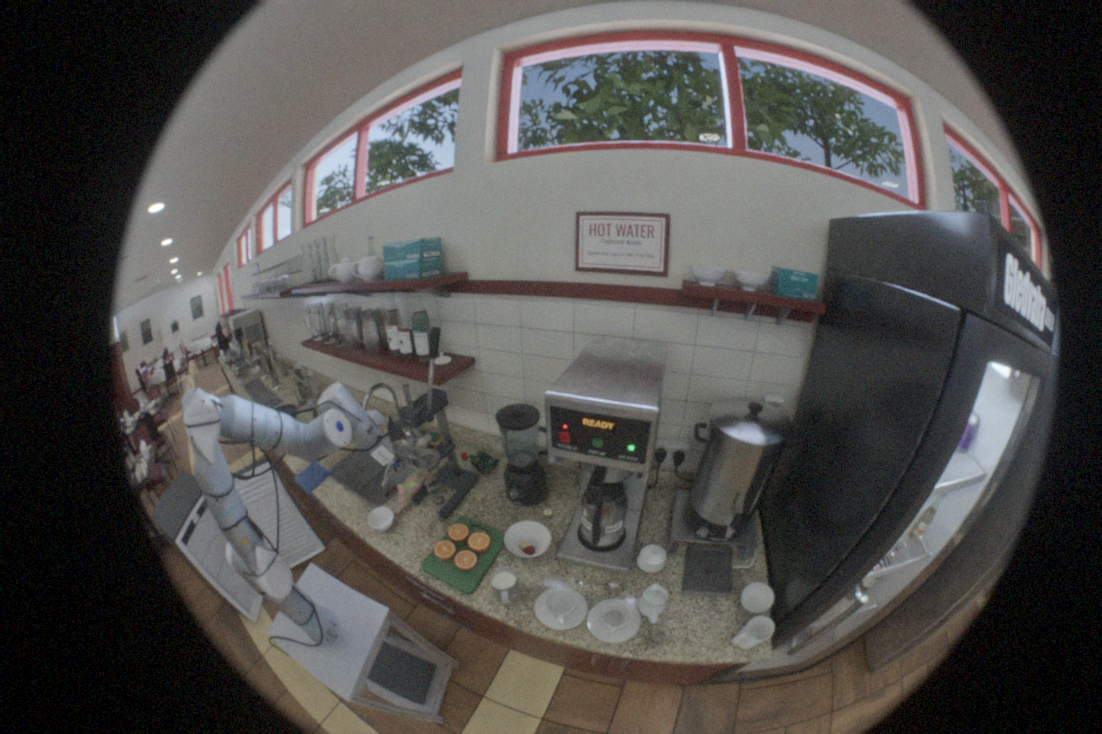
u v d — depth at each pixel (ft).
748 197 2.419
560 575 2.443
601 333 3.281
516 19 2.168
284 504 3.324
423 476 3.568
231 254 8.016
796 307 2.213
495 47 2.442
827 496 1.700
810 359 2.546
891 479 1.000
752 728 1.150
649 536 2.915
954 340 0.646
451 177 3.198
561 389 1.991
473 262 3.485
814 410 2.304
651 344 2.871
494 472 3.887
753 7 1.395
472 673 2.599
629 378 2.161
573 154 2.756
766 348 2.802
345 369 5.175
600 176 2.768
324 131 3.550
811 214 2.249
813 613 1.156
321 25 0.872
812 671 1.778
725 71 2.127
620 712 2.073
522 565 2.529
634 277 3.018
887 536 0.840
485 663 2.852
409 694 1.536
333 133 3.499
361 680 0.890
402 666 1.976
